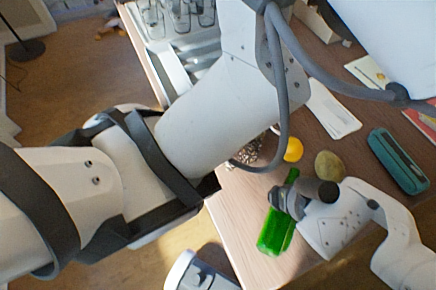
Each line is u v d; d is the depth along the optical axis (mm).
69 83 1944
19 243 149
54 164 183
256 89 160
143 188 231
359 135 793
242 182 705
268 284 570
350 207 368
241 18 145
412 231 311
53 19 2328
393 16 113
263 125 185
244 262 595
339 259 1284
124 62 2076
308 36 1065
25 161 160
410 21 110
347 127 804
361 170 726
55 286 1214
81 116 1771
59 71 2016
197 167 225
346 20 137
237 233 631
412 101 137
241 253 606
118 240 213
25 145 1640
